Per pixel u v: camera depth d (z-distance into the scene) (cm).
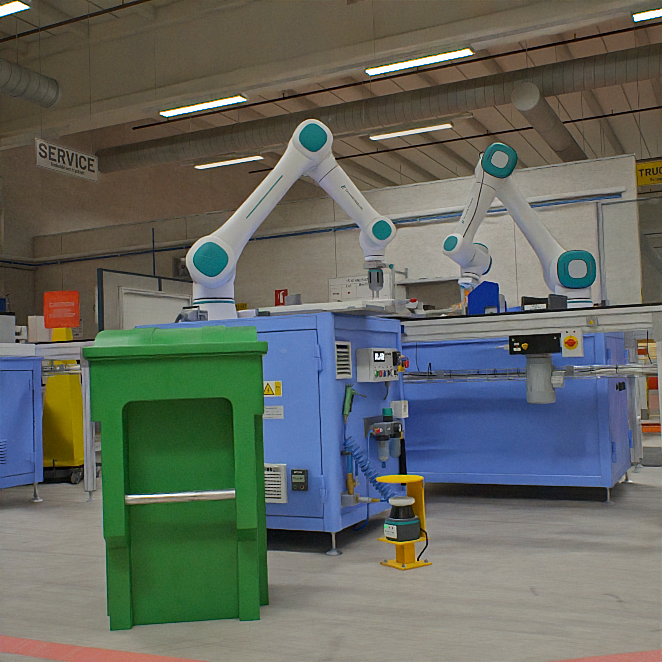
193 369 223.3
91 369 220.7
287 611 236.3
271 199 363.0
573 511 377.5
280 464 315.2
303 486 309.9
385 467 338.4
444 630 214.1
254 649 204.8
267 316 320.7
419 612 230.6
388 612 231.7
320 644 206.7
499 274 1008.8
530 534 330.3
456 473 422.3
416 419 433.5
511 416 412.0
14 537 364.7
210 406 233.6
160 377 222.1
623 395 446.6
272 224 1148.8
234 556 232.2
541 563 281.8
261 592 243.3
